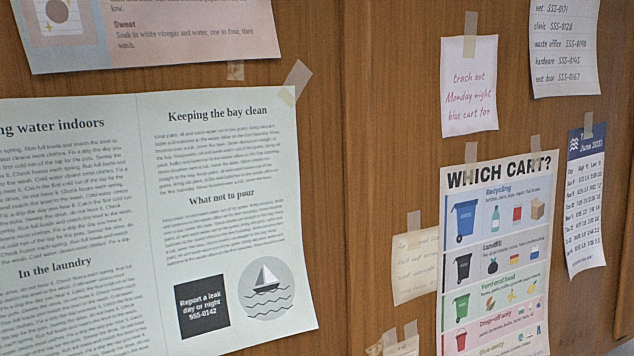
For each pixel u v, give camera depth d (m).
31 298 0.536
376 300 0.798
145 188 0.576
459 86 0.806
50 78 0.511
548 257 1.014
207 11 0.576
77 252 0.552
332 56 0.701
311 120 0.682
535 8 0.863
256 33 0.604
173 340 0.622
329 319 0.766
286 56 0.642
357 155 0.735
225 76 0.605
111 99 0.542
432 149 0.801
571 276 1.052
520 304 0.995
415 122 0.773
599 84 1.003
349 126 0.721
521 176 0.925
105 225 0.562
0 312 0.523
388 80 0.732
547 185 0.970
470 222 0.876
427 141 0.793
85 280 0.562
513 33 0.849
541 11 0.873
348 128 0.721
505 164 0.896
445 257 0.858
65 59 0.503
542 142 0.943
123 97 0.547
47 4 0.492
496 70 0.843
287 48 0.640
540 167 0.949
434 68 0.773
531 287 1.004
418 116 0.774
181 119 0.585
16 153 0.505
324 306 0.754
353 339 0.799
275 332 0.689
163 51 0.557
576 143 0.998
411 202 0.799
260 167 0.648
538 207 0.969
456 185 0.841
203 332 0.642
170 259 0.608
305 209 0.698
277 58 0.636
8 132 0.499
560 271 1.052
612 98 1.036
